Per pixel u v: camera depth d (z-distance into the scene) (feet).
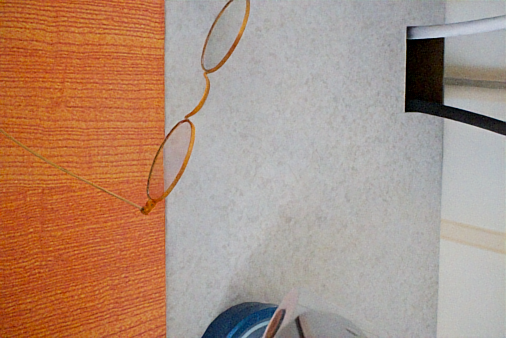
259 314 1.541
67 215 1.428
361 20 1.673
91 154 1.437
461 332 1.793
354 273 1.728
